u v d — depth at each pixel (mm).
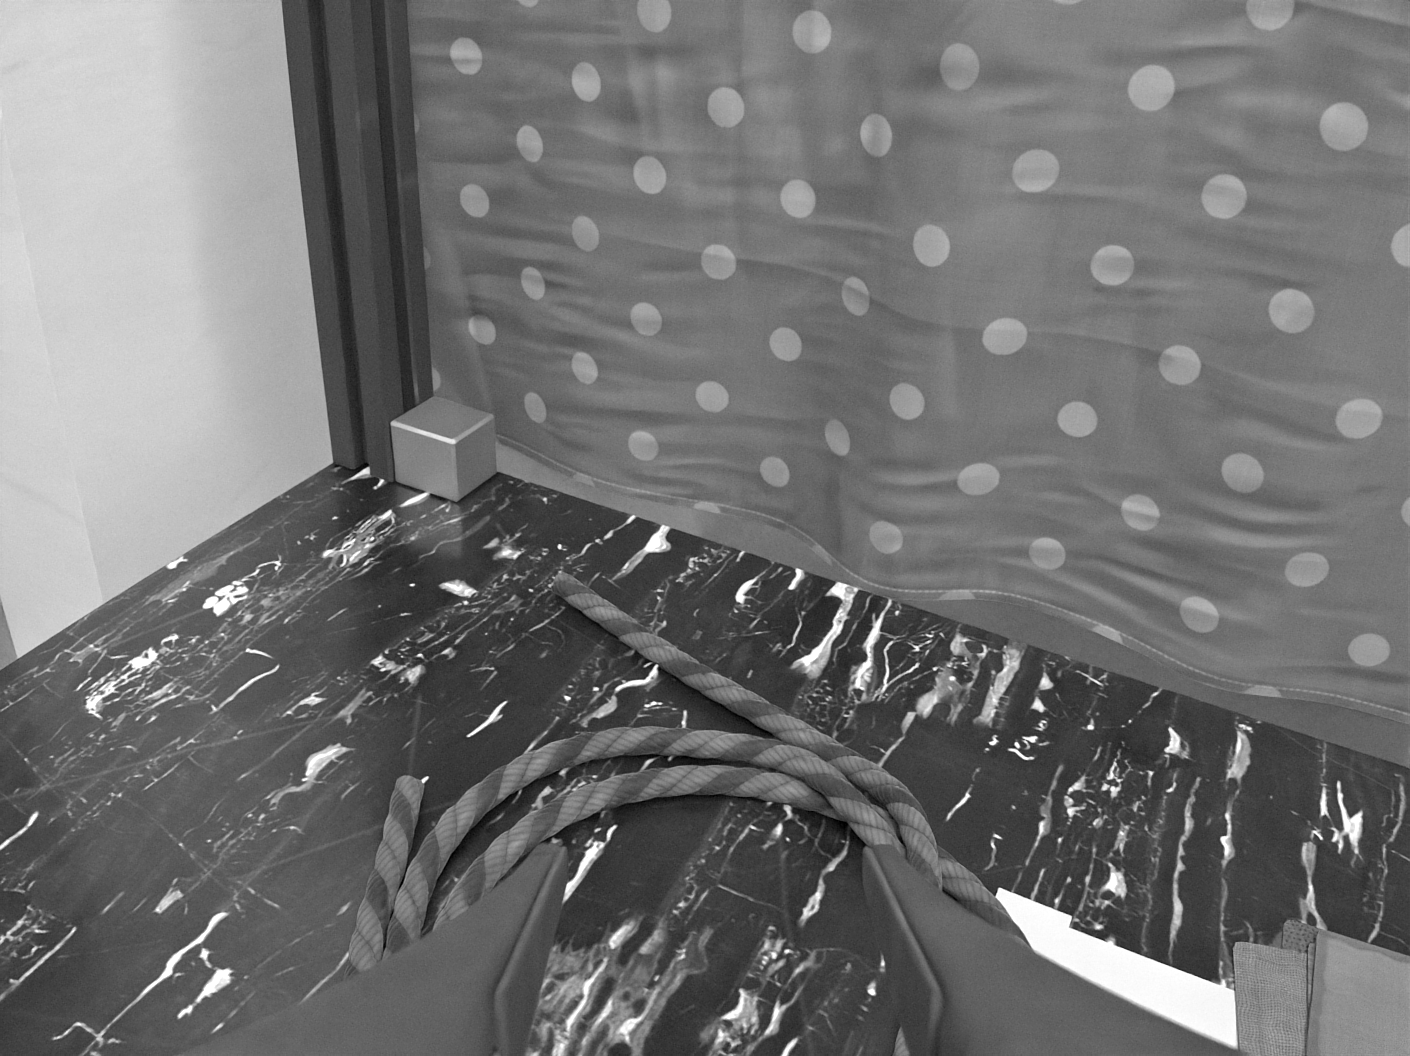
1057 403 540
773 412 611
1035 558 581
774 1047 386
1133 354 518
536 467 925
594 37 553
